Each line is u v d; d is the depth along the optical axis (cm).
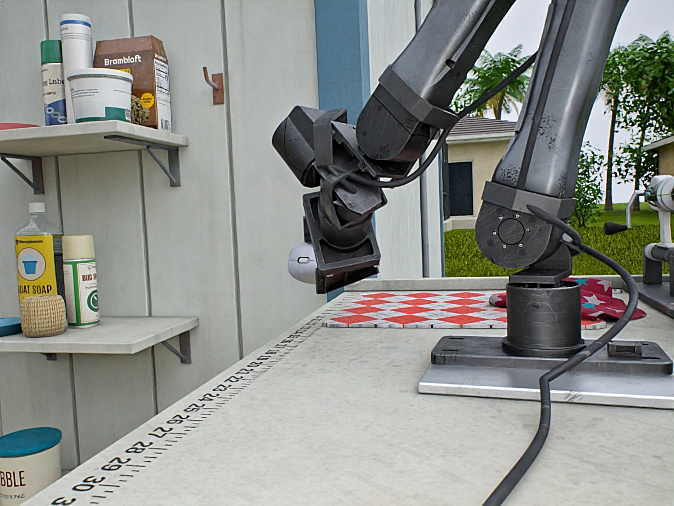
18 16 127.9
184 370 124.9
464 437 37.2
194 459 35.5
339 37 110.2
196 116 119.9
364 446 36.4
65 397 132.5
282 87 115.2
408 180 56.9
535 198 47.5
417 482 31.3
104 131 97.1
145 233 125.8
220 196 120.0
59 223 129.7
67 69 112.8
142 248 125.1
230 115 118.3
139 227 124.9
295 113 61.0
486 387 44.4
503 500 28.4
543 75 47.3
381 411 42.6
